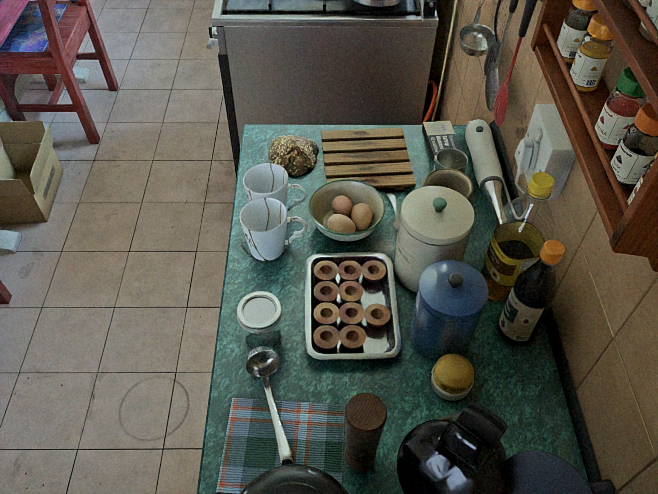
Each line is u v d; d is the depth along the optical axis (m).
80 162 2.646
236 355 1.032
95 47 2.785
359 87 1.958
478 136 1.324
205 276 2.258
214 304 2.179
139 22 3.384
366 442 0.794
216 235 2.388
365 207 1.189
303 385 0.998
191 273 2.266
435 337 0.979
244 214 1.129
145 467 1.802
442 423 0.741
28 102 2.911
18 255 2.310
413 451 0.758
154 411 1.915
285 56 1.866
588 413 0.936
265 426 0.948
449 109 1.949
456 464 0.727
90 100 2.927
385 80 1.938
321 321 1.047
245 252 1.177
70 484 1.766
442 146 1.348
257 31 1.799
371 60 1.881
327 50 1.852
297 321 1.077
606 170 0.706
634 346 0.797
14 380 1.976
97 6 3.489
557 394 0.994
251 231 1.084
